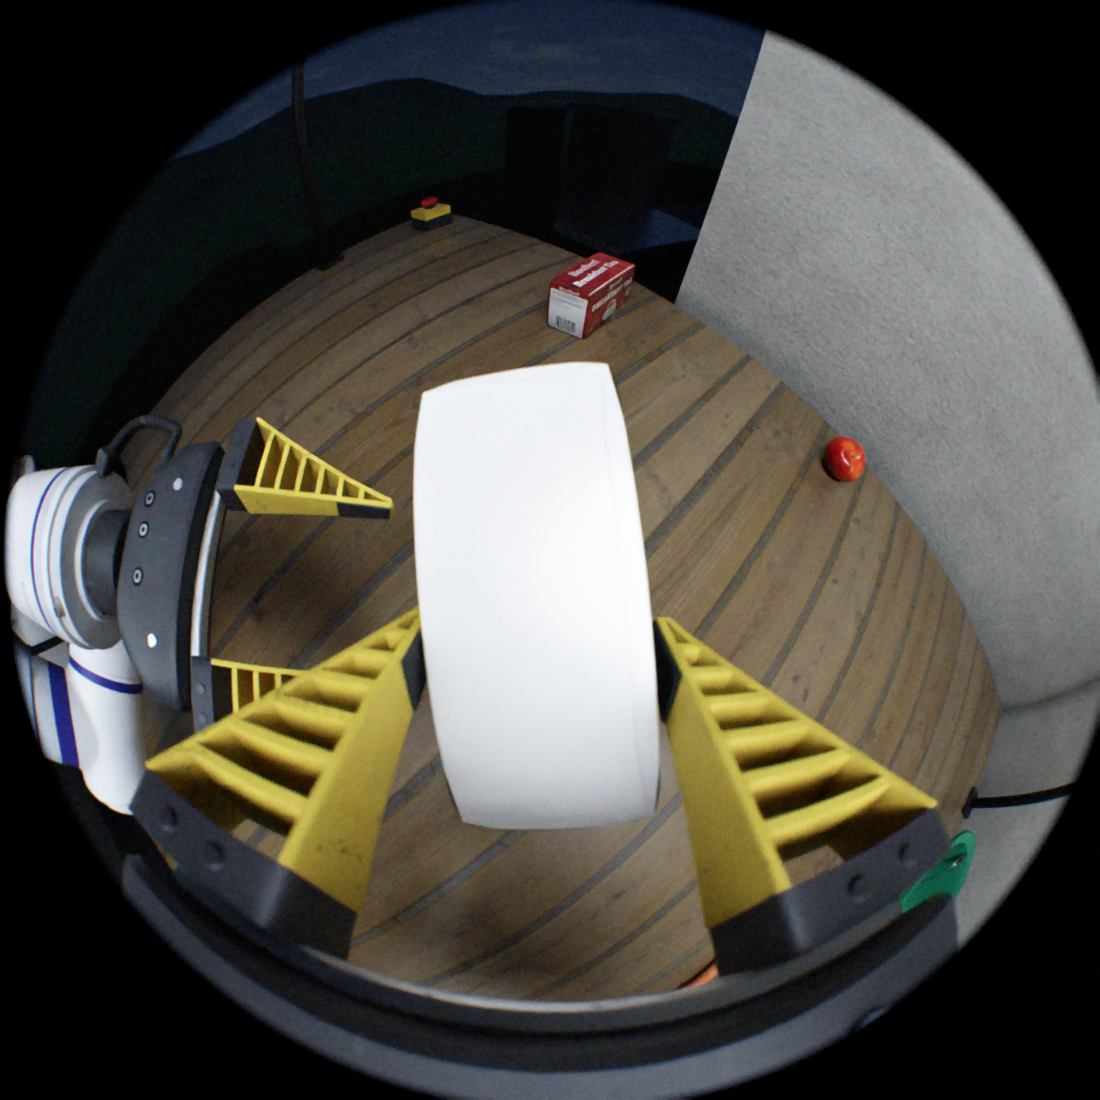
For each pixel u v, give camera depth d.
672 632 0.097
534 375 0.091
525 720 0.082
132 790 0.075
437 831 0.262
